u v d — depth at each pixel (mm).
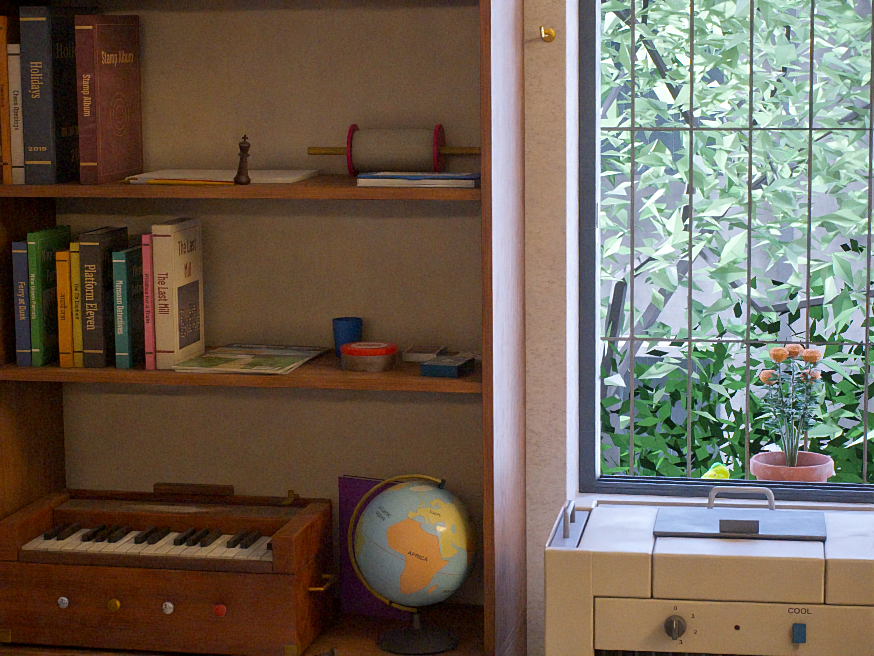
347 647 3345
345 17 3484
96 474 3698
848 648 3024
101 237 3373
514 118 3354
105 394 3672
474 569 3575
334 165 3525
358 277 3544
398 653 3306
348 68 3496
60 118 3388
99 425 3683
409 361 3431
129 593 3307
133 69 3489
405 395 3557
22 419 3519
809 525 3173
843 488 3594
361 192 3225
